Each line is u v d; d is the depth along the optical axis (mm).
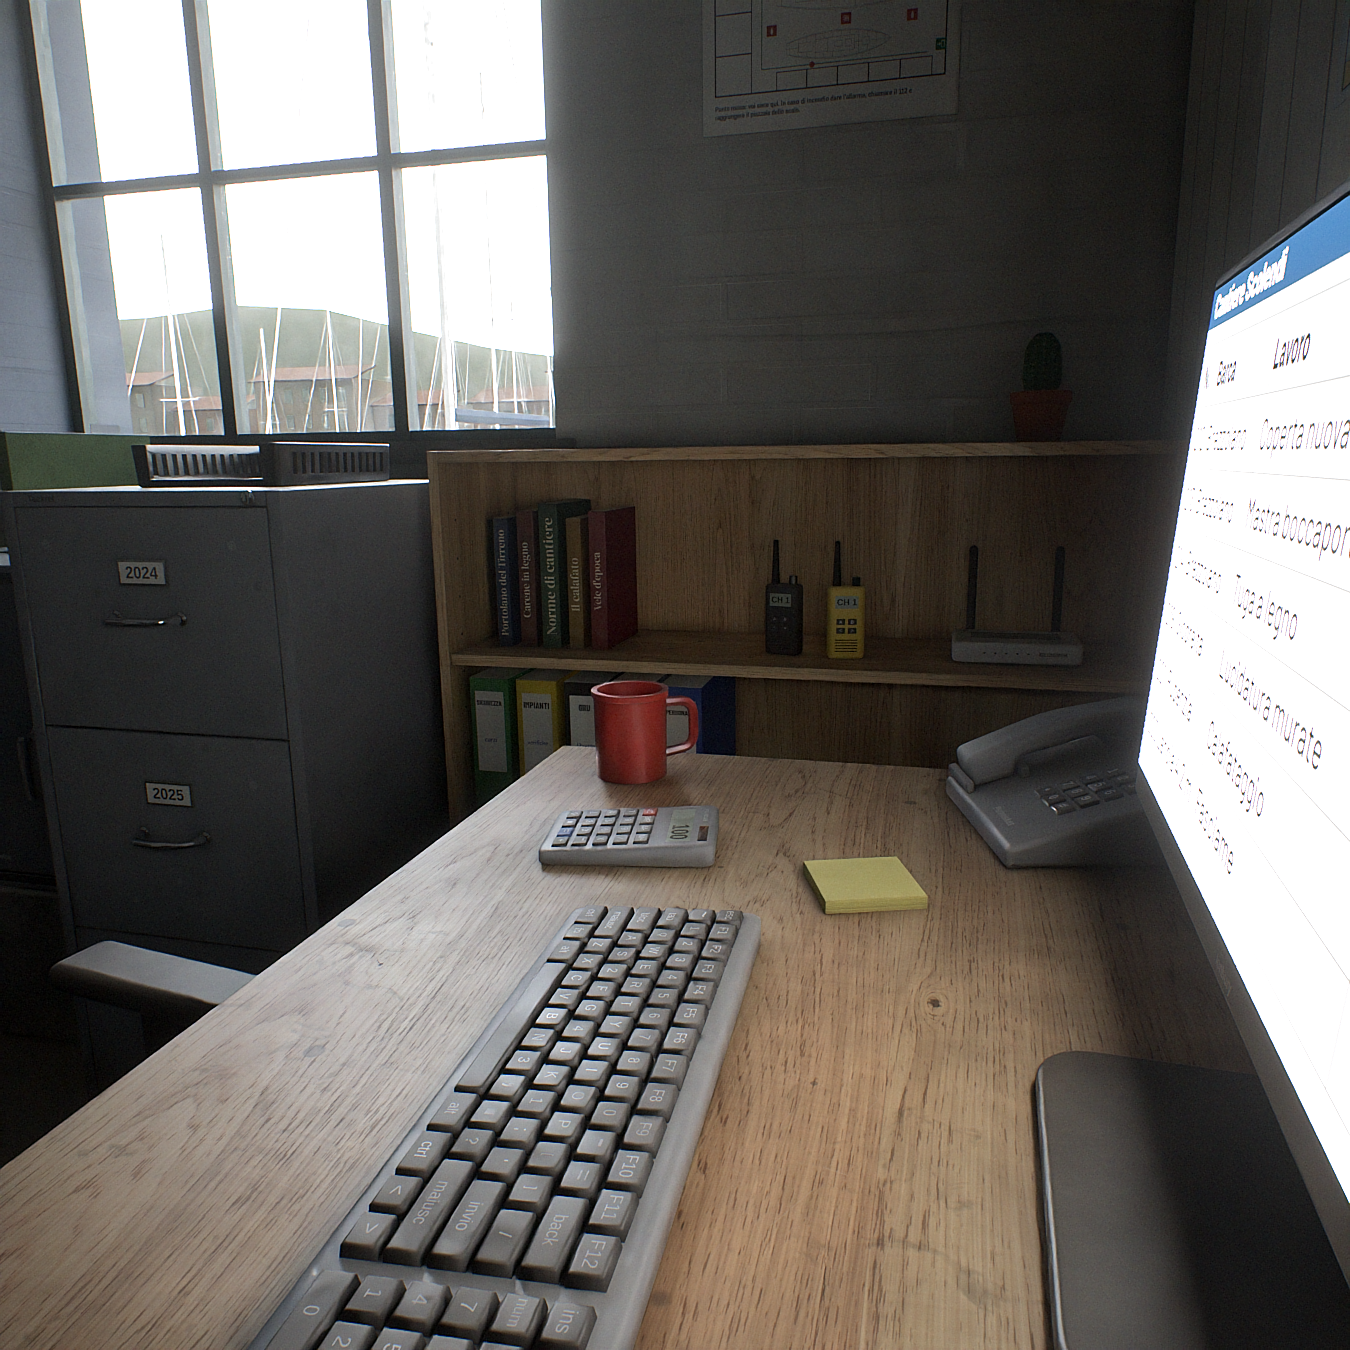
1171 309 1605
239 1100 530
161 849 1476
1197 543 553
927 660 1590
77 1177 475
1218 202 1338
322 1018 607
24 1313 399
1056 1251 408
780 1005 615
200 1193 463
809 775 1057
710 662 1596
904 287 1706
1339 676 320
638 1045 533
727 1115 513
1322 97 963
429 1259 398
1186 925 712
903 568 1767
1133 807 808
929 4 1612
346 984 647
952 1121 506
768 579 1831
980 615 1750
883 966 661
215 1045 581
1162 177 1580
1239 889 400
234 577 1402
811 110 1686
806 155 1704
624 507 1768
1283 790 361
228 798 1480
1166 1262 401
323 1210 452
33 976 1899
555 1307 368
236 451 1803
